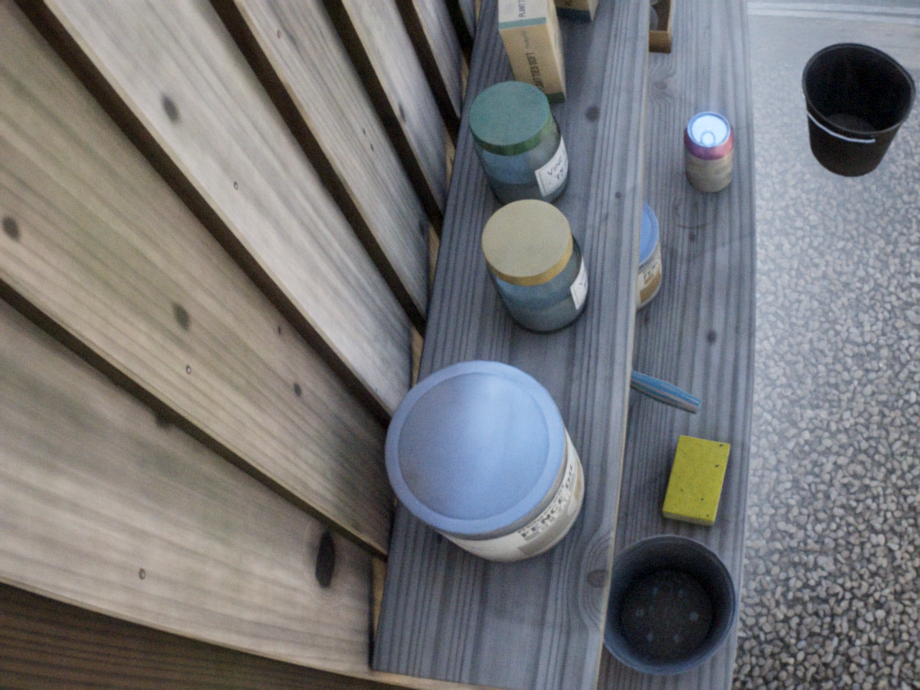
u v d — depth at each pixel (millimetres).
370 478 663
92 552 345
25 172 302
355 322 617
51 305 313
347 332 598
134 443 389
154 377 383
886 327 1962
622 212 743
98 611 345
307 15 529
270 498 526
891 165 2098
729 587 897
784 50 2188
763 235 2131
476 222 772
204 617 428
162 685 405
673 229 1189
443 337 738
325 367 597
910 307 1976
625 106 782
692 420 1087
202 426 425
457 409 573
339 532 625
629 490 1074
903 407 1891
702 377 1104
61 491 330
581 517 657
